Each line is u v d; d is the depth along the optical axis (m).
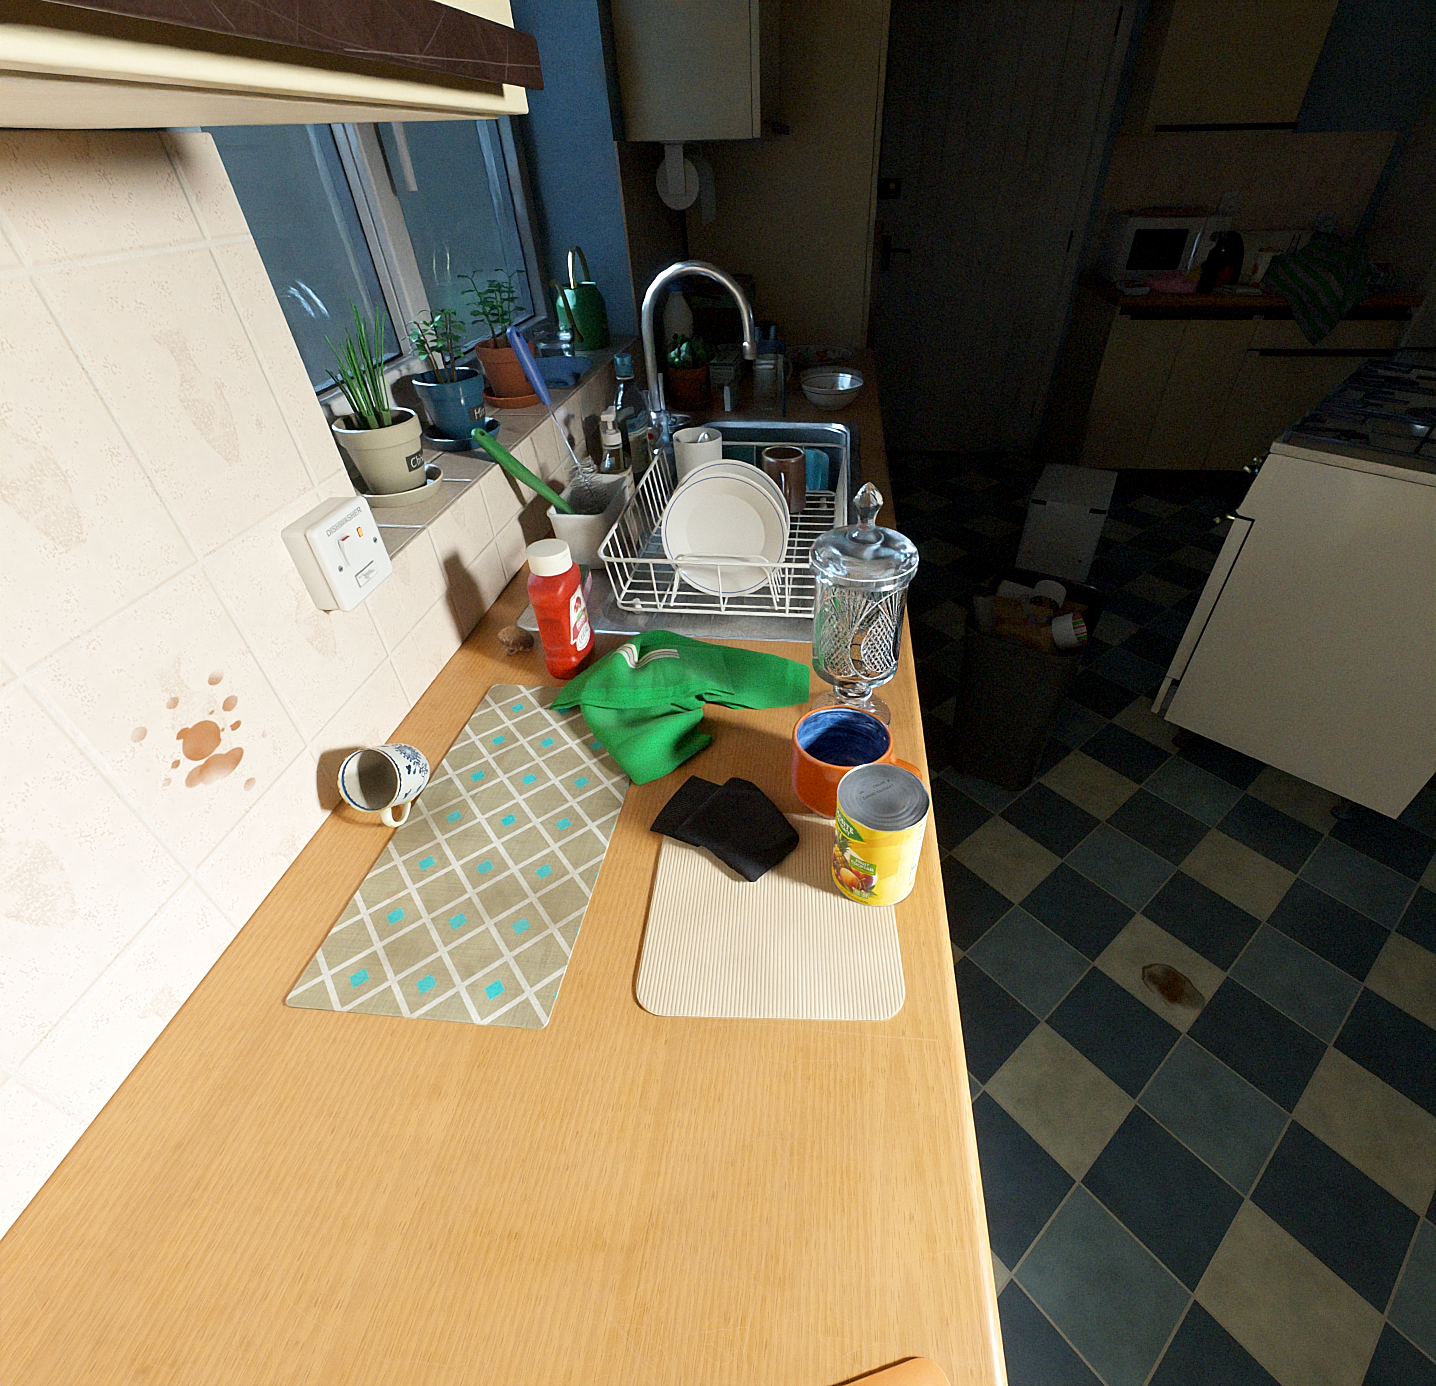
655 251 1.806
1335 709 1.686
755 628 0.963
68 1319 0.395
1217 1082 1.328
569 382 1.309
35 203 0.416
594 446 1.413
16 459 0.413
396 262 1.045
